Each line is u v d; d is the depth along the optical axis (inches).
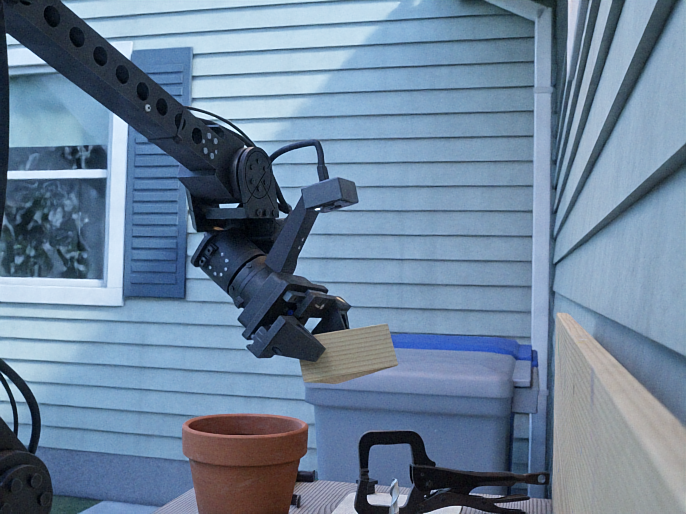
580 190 63.83
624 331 31.23
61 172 163.57
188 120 28.34
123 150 158.89
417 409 77.57
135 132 157.94
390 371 78.71
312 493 46.07
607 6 36.32
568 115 78.88
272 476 35.91
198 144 28.88
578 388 21.94
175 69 156.07
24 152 236.56
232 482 35.46
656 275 21.50
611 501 12.26
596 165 47.13
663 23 22.26
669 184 21.26
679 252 18.42
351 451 79.90
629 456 10.16
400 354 88.73
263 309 29.08
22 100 170.08
